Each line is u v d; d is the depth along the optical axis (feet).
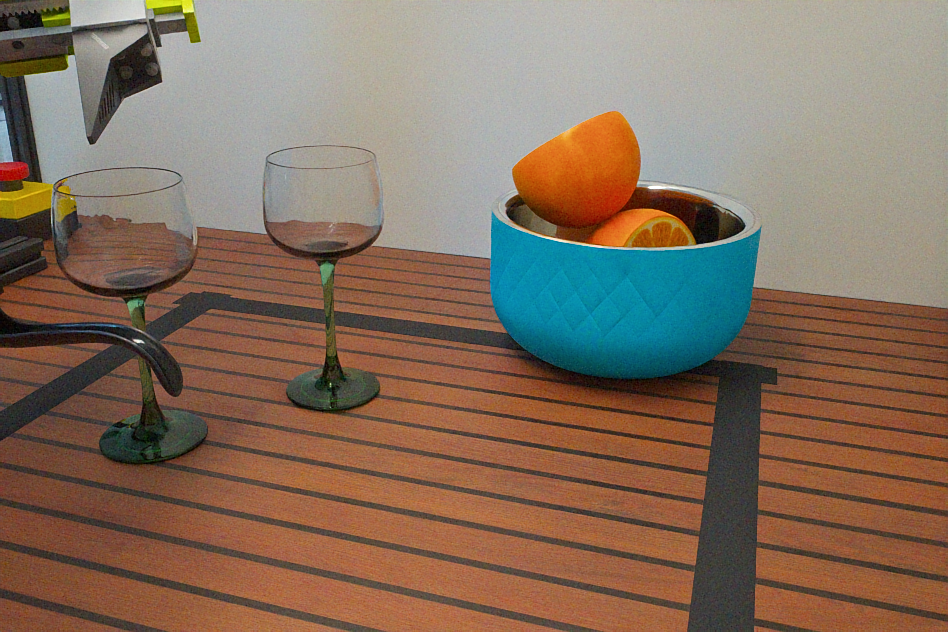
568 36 2.738
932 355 2.376
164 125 3.282
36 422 2.003
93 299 2.695
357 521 1.670
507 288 2.177
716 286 2.035
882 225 2.660
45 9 1.582
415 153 3.025
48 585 1.497
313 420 2.023
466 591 1.492
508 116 2.883
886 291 2.723
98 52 1.526
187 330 2.486
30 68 1.678
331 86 3.030
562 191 2.194
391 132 3.024
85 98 1.502
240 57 3.093
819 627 1.420
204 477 1.803
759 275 2.822
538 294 2.089
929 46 2.459
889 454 1.909
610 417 2.048
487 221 3.034
